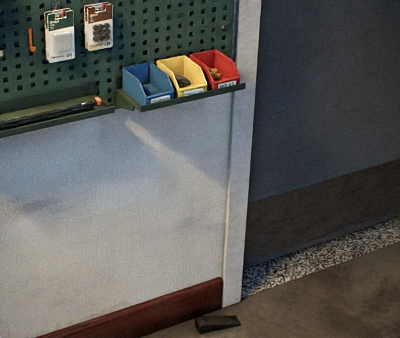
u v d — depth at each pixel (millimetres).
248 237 2612
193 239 2347
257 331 2431
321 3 2343
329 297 2572
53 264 2140
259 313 2499
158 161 2162
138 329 2375
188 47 2024
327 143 2604
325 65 2455
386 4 2469
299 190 2633
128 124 2064
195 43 2029
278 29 2308
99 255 2203
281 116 2457
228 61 2007
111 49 1918
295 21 2325
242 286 2602
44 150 1977
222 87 1973
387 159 2782
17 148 1938
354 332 2437
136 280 2308
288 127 2491
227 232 2382
